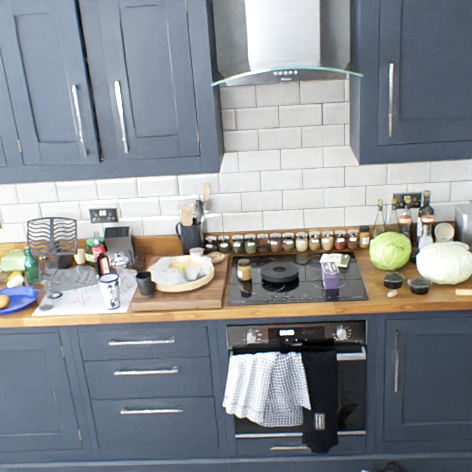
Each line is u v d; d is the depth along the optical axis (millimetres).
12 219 3168
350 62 2778
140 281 2603
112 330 2692
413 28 2441
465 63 2483
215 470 2941
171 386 2791
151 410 2807
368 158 2639
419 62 2489
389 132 2557
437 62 2486
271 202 3075
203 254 3094
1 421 2918
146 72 2539
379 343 2661
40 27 2476
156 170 2698
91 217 3136
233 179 3038
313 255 3046
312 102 2881
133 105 2589
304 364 2616
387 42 2456
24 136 2660
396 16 2418
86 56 2595
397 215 3074
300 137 2947
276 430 2846
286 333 2646
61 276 3027
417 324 2618
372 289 2685
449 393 2755
